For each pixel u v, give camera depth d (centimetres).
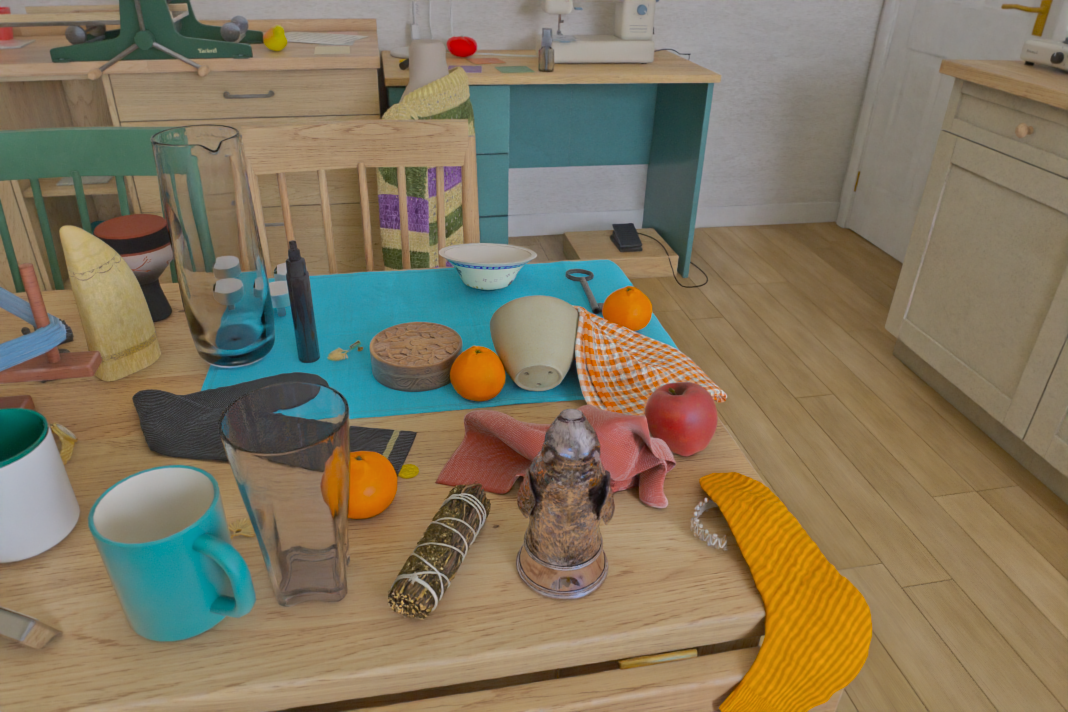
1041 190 172.1
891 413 211.0
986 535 168.9
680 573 58.6
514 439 65.9
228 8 257.1
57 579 56.2
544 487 51.9
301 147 124.0
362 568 58.2
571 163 306.5
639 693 52.8
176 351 85.9
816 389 221.0
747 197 333.5
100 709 47.2
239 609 49.3
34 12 217.5
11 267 124.2
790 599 55.9
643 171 317.7
